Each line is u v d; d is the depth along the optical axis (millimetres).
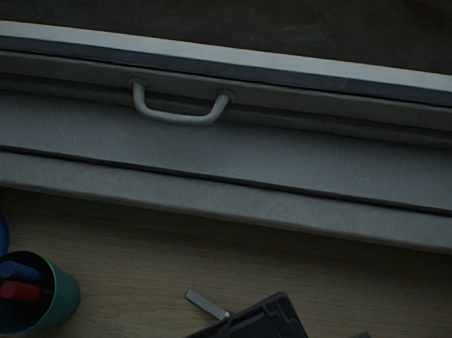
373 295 476
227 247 497
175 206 444
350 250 495
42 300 399
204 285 481
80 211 516
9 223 511
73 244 500
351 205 442
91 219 512
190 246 498
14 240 503
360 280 482
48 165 462
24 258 424
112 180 455
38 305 471
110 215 514
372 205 443
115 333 462
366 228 433
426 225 433
